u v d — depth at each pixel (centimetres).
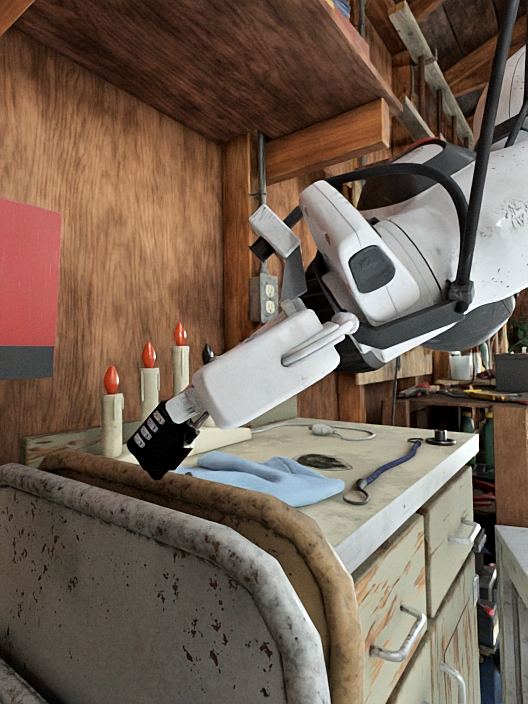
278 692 22.8
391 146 203.4
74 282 75.0
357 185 147.3
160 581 29.1
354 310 27.1
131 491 42.1
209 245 102.4
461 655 71.7
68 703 33.2
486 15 220.0
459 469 80.1
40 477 39.2
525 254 25.3
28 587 38.8
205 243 101.3
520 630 75.4
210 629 26.0
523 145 26.9
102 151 80.1
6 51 67.4
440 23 216.3
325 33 69.8
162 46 72.1
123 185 83.5
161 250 90.6
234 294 103.9
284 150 101.1
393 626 48.2
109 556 32.7
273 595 23.1
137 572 30.6
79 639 33.5
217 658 25.5
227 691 24.7
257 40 71.0
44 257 54.5
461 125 252.5
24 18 66.4
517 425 127.2
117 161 82.6
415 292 25.2
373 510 45.5
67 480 37.4
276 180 105.1
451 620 67.8
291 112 91.8
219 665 25.3
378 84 83.0
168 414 31.3
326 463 64.9
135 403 84.6
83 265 76.4
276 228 28.3
